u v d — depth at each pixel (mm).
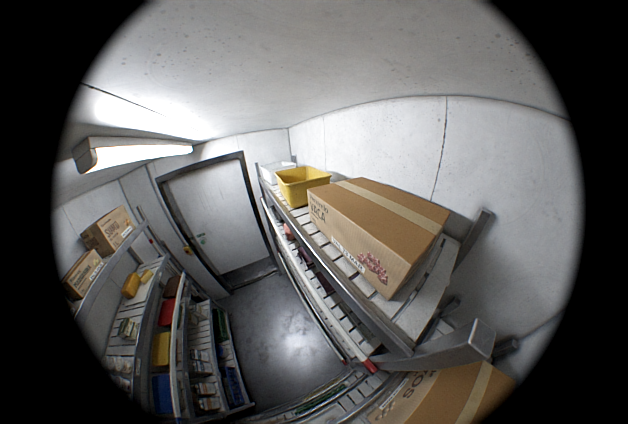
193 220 1127
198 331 717
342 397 280
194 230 1164
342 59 165
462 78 108
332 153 783
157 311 496
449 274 214
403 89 262
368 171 594
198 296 1110
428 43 71
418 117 314
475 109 157
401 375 197
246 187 1255
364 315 186
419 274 239
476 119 166
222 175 1169
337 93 362
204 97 204
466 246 253
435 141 299
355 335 368
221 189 1214
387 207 288
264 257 1863
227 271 1587
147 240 727
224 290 1529
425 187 381
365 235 224
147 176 625
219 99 249
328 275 277
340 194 369
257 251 1757
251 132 1071
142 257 594
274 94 324
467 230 272
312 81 265
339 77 244
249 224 1548
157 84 75
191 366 396
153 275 480
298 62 171
